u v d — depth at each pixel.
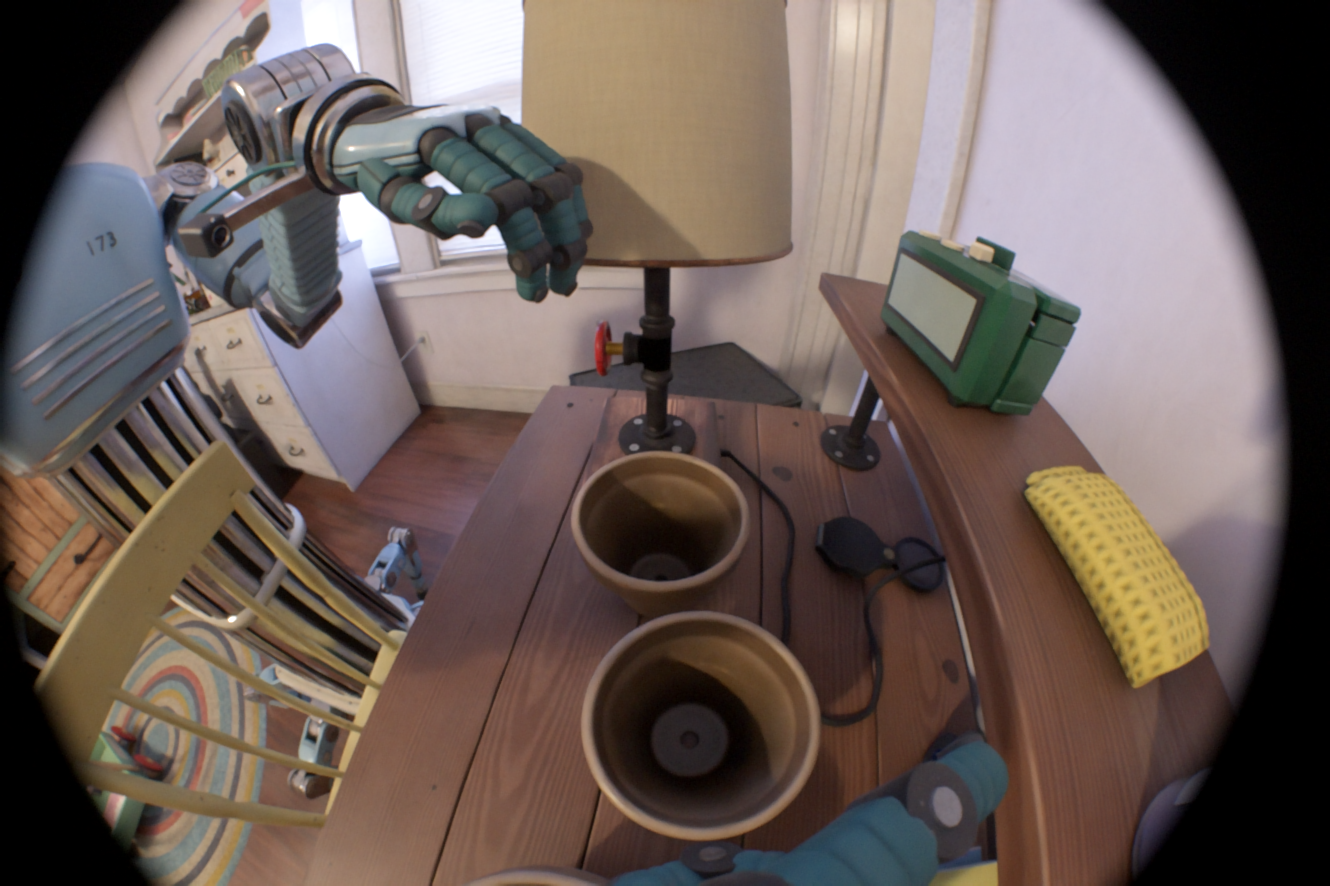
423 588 1.022
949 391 0.167
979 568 0.103
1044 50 0.104
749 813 0.122
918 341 0.191
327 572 0.527
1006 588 0.093
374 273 1.413
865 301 0.285
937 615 0.267
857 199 0.829
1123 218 0.102
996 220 0.235
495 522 0.361
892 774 0.182
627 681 0.188
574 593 0.306
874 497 0.372
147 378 0.218
